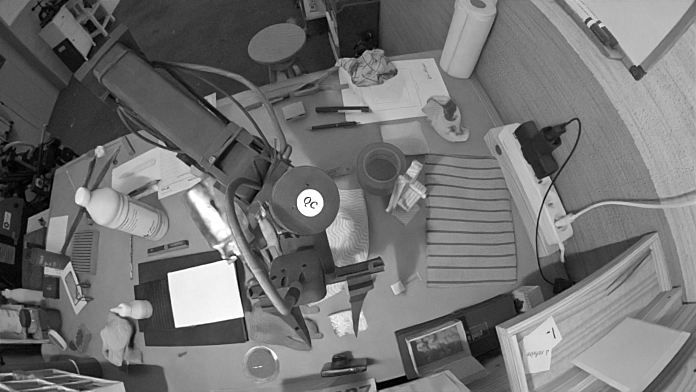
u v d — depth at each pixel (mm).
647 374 136
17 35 1334
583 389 190
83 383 247
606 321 250
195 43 2297
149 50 2351
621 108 318
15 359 588
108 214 403
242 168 266
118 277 541
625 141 325
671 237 245
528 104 568
